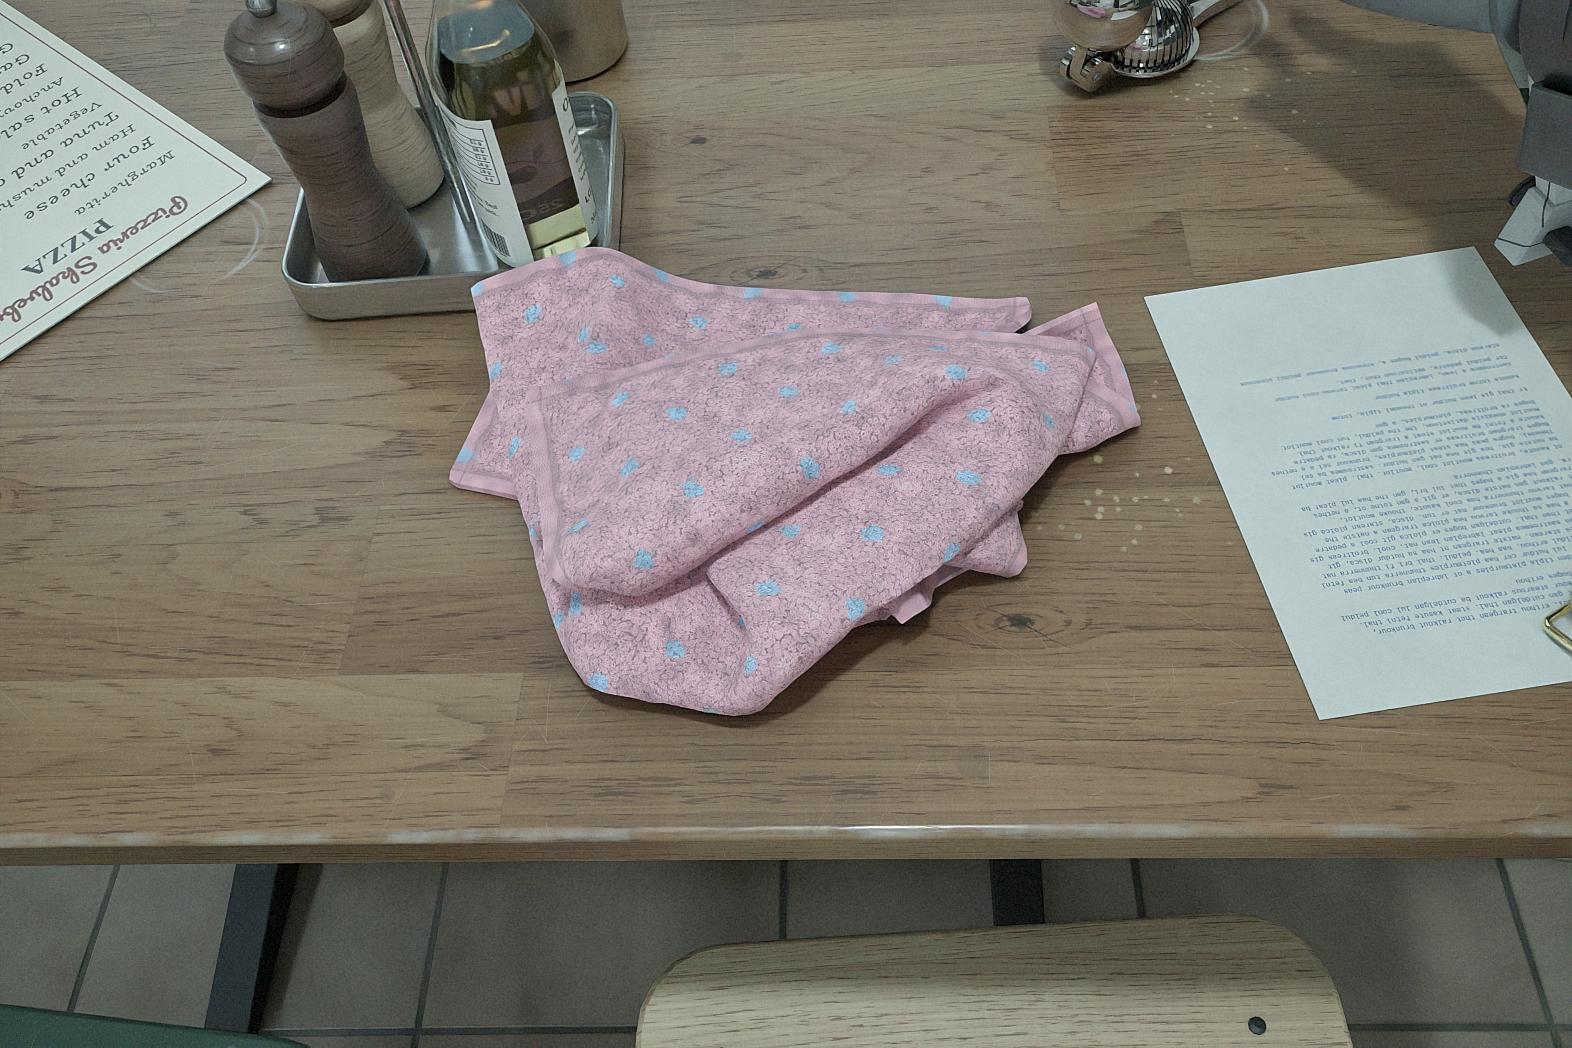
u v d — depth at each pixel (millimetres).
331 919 1284
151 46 844
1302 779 512
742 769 530
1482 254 664
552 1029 1211
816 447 539
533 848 527
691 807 522
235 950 1234
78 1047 778
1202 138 728
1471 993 1175
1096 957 767
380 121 692
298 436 647
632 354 630
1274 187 702
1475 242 669
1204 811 507
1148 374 634
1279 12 787
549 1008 1221
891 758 528
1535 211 591
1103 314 658
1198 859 1260
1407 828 499
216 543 613
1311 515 581
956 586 573
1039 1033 745
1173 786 514
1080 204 705
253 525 618
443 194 738
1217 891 1241
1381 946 1203
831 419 548
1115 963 764
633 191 735
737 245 704
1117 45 713
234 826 531
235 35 584
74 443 655
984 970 767
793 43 802
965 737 531
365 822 528
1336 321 644
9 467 648
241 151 778
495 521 610
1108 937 773
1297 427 609
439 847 528
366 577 596
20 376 683
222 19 856
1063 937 775
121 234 738
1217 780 514
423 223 725
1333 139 720
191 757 550
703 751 536
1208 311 654
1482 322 637
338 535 611
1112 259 680
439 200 735
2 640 590
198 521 621
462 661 568
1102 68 743
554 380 636
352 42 650
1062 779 518
